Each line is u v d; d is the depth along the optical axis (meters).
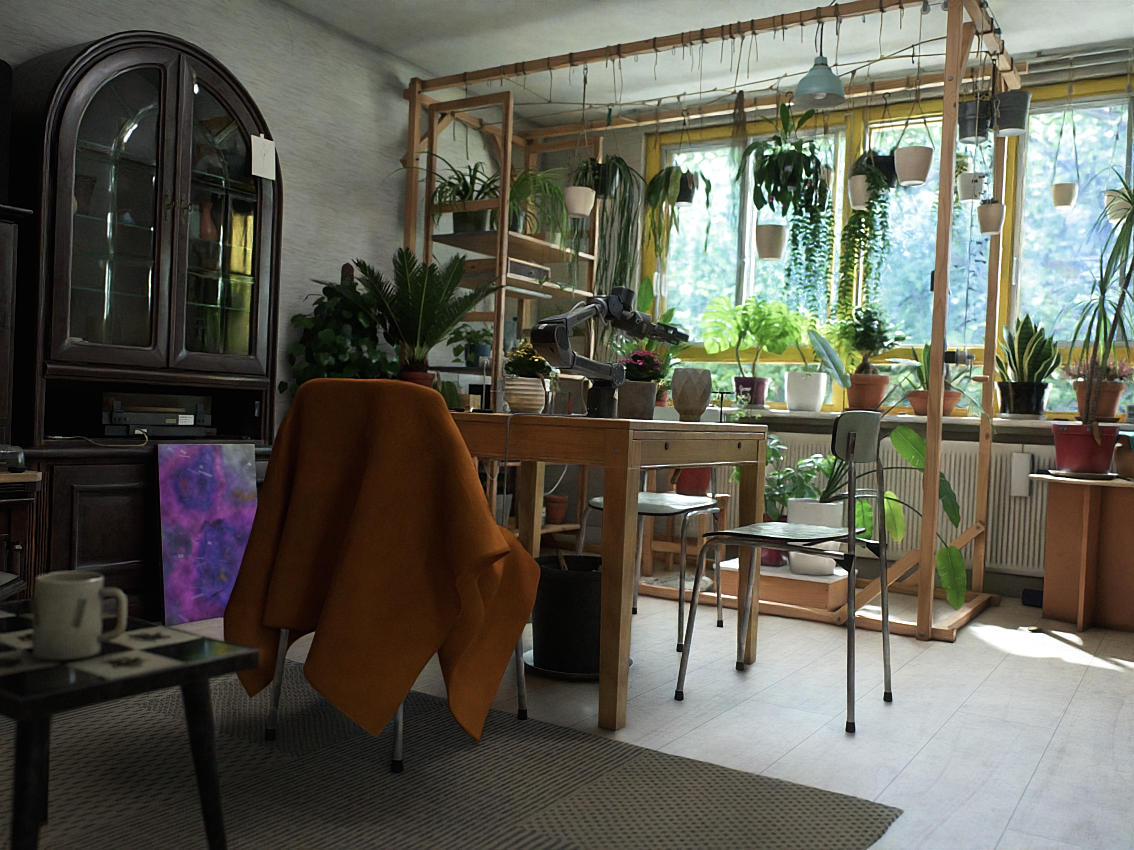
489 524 2.032
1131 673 3.243
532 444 2.560
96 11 3.637
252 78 4.235
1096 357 4.435
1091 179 4.126
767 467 5.127
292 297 4.476
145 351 3.397
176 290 3.488
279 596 2.167
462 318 4.435
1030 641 3.672
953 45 3.559
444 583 2.094
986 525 4.459
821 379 5.029
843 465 4.167
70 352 3.173
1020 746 2.438
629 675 2.941
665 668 3.041
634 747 2.287
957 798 2.075
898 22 4.259
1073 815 2.011
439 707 2.525
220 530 3.501
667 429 2.573
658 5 4.193
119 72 3.278
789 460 5.109
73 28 3.568
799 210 4.351
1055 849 1.842
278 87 4.354
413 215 4.927
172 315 3.470
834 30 4.376
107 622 1.581
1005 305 4.729
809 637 3.572
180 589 3.347
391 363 4.500
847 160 5.137
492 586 2.227
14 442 3.135
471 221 4.946
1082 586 3.881
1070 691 2.981
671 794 2.012
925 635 3.594
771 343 5.103
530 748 2.249
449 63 5.012
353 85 4.729
